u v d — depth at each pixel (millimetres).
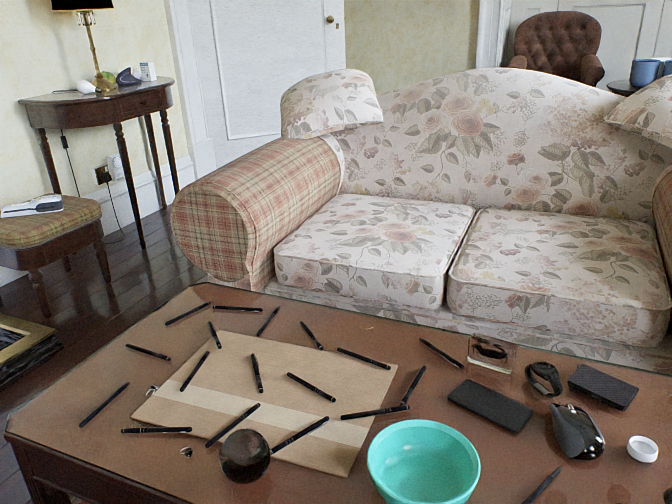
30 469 1031
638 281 1389
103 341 2041
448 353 1152
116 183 2999
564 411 920
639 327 1326
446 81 1978
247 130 3718
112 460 924
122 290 2394
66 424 1008
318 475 876
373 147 2085
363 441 927
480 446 917
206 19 3367
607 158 1793
